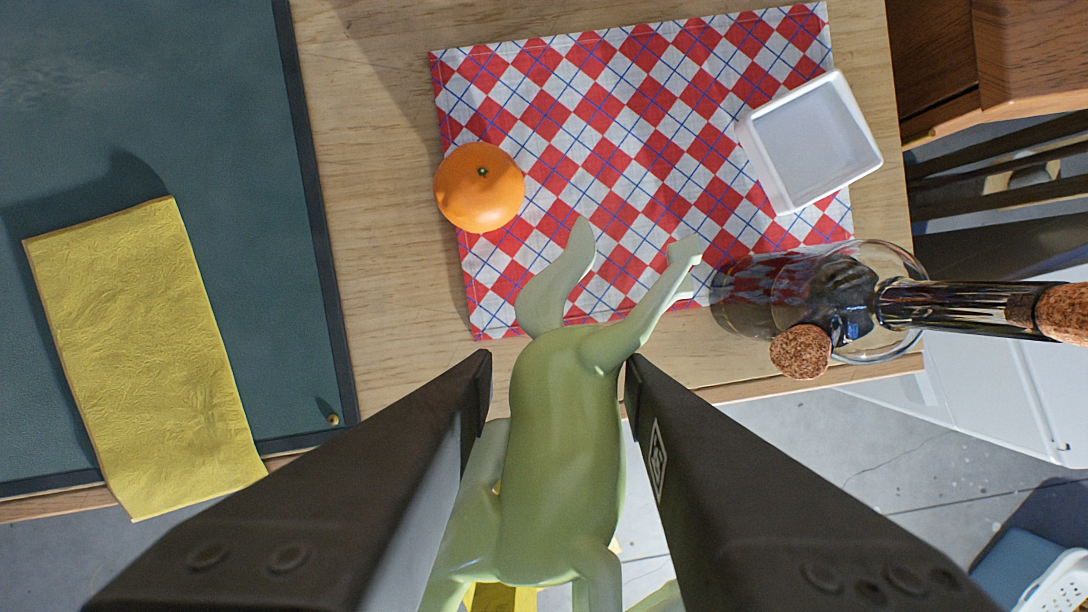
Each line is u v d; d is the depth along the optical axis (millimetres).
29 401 348
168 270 347
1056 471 1322
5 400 347
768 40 366
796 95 346
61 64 340
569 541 108
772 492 71
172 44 344
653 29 361
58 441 350
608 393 129
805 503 68
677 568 79
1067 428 608
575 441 118
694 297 371
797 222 373
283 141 350
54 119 341
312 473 73
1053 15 320
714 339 378
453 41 359
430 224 363
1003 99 326
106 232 343
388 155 359
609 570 104
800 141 365
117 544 1198
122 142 344
